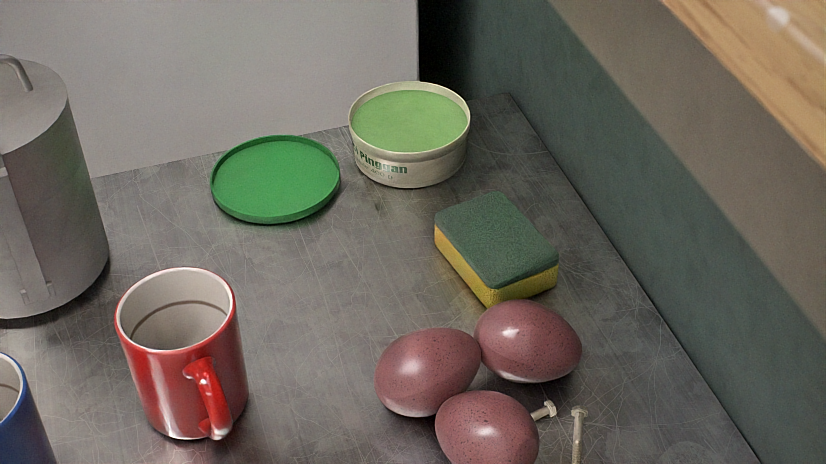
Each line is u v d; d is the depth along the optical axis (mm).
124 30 946
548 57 931
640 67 767
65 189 785
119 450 738
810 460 663
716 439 737
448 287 850
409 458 730
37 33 921
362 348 804
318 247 886
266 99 1041
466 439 682
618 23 785
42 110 758
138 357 686
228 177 950
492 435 676
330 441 741
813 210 602
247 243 891
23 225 761
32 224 773
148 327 747
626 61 787
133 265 873
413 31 1043
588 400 764
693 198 735
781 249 643
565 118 925
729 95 660
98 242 848
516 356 738
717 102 676
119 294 849
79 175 803
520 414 689
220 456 733
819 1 220
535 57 960
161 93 999
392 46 1047
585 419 752
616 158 842
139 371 698
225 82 1013
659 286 819
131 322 726
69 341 813
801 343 644
